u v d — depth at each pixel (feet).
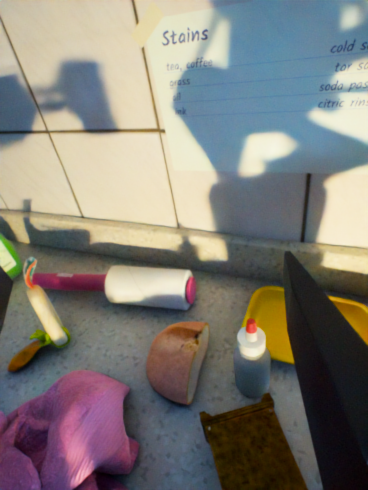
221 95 1.036
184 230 1.453
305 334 0.237
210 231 1.438
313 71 0.903
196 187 1.310
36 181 1.632
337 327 0.222
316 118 0.980
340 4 0.792
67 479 0.826
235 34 0.912
